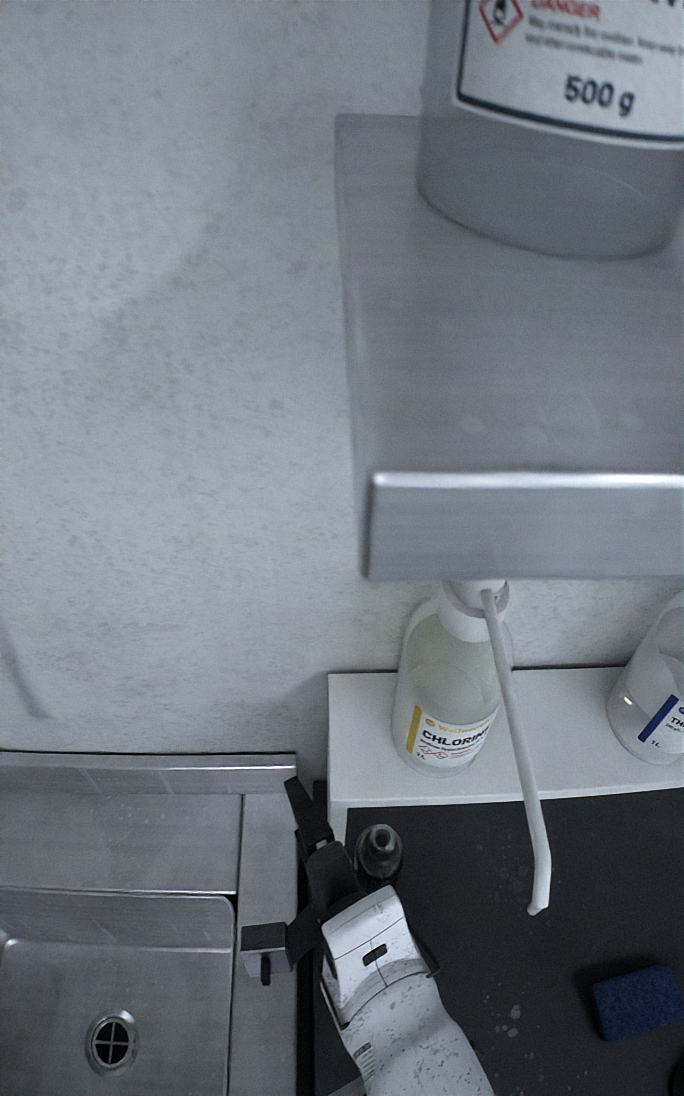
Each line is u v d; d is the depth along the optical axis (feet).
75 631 1.813
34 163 0.906
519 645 1.948
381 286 0.497
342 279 0.648
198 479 1.402
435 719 1.509
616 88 0.441
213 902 2.341
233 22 0.792
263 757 2.409
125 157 0.914
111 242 1.010
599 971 2.142
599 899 2.315
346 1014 1.364
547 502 0.367
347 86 0.860
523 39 0.444
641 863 2.402
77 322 1.112
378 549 0.392
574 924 2.256
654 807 2.556
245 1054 1.963
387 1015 1.315
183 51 0.814
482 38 0.466
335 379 1.226
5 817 2.450
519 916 2.279
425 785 1.747
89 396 1.230
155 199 0.965
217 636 1.854
